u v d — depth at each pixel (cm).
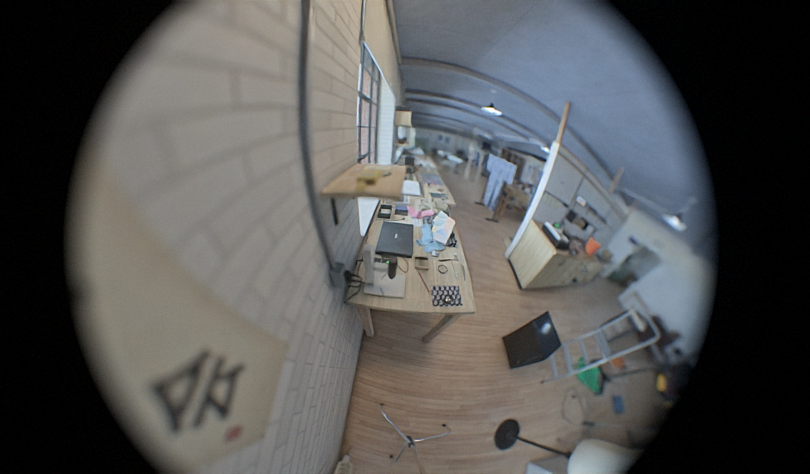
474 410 62.5
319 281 46.7
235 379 7.8
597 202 82.9
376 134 168.1
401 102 200.1
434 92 203.8
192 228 6.3
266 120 12.7
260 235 20.1
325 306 51.6
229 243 12.9
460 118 439.9
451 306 69.5
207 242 8.8
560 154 78.8
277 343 22.0
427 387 91.1
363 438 47.0
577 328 87.9
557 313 123.3
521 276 171.1
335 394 51.0
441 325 91.6
